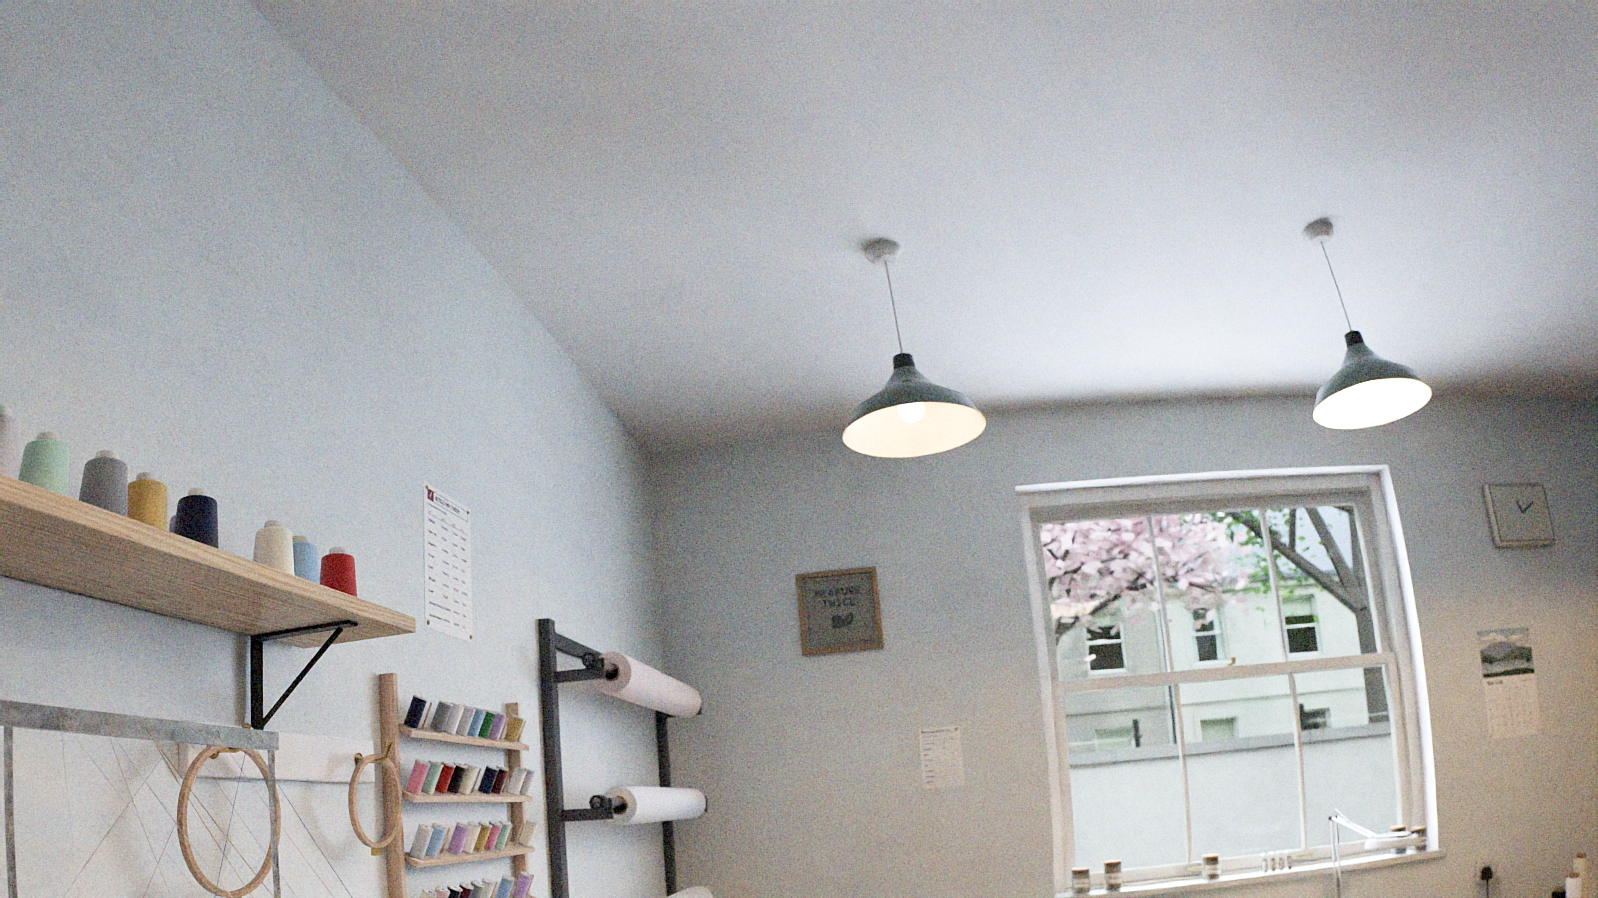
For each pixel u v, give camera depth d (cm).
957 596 327.1
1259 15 118.1
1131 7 125.0
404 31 136.7
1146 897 299.2
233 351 125.3
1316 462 289.1
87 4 87.4
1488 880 253.5
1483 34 98.6
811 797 336.6
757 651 346.3
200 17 110.5
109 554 82.7
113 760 100.6
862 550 338.1
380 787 159.6
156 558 86.0
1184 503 319.7
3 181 80.5
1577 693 246.6
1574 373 227.7
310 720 141.3
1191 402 305.3
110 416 101.4
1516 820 253.7
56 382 92.3
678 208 202.3
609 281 234.5
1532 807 251.4
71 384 94.7
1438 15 99.6
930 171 185.9
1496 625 261.5
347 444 156.0
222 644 122.0
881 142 176.3
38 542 76.0
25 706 66.1
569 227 207.8
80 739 95.7
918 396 199.8
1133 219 196.9
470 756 194.6
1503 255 172.0
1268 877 283.9
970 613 325.3
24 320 86.6
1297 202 176.2
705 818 346.9
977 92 156.9
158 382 109.8
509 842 204.1
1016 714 318.1
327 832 142.9
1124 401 312.5
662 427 337.7
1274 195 175.6
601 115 166.9
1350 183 162.9
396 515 171.7
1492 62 104.9
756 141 177.1
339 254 153.8
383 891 157.0
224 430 123.6
